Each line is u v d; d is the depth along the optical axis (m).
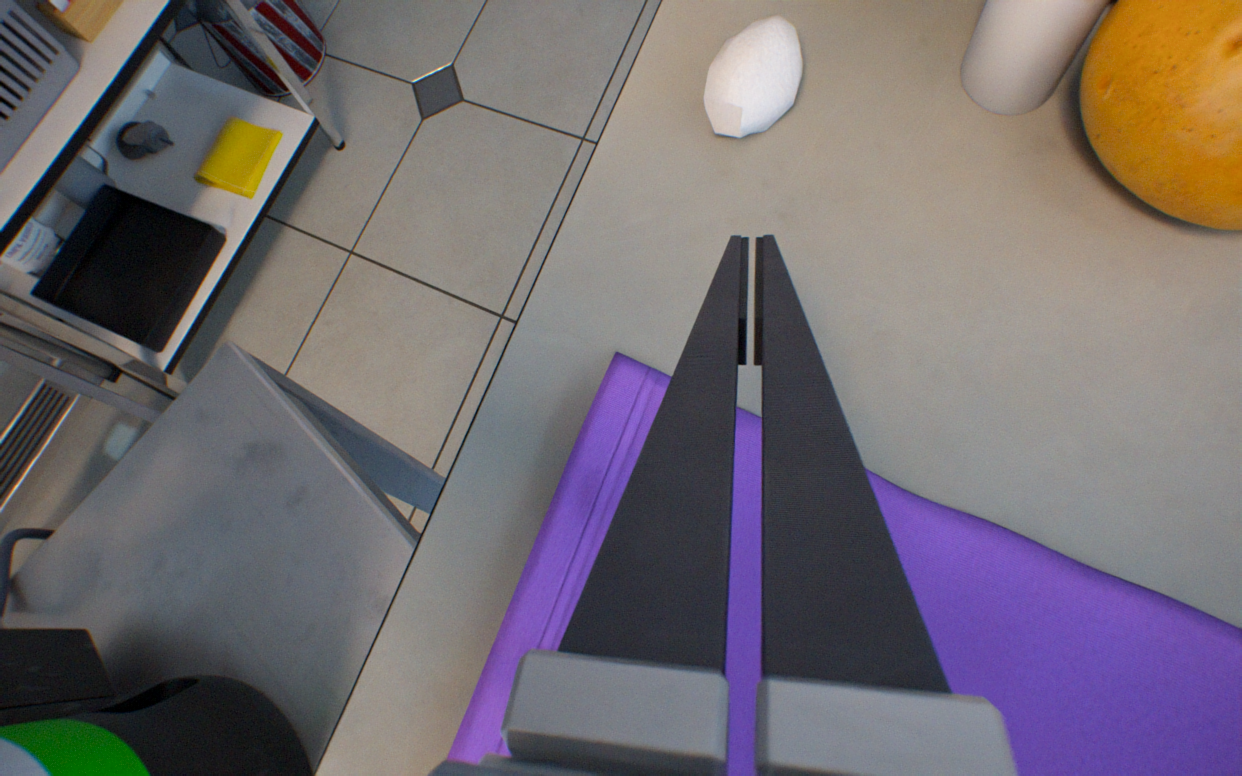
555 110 1.378
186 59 1.589
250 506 0.329
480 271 1.279
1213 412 0.207
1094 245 0.229
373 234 1.345
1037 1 0.211
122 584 0.326
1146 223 0.229
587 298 0.252
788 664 0.083
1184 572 0.194
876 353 0.228
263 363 0.387
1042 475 0.208
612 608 0.092
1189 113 0.189
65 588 0.329
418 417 1.199
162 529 0.332
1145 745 0.179
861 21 0.274
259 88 1.500
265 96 1.515
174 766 0.240
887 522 0.207
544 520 0.220
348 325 1.285
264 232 1.389
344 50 1.526
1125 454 0.206
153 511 0.336
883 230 0.243
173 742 0.249
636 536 0.101
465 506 0.233
